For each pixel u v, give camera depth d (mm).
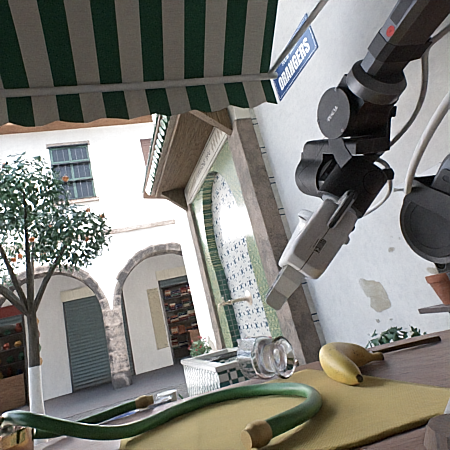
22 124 1797
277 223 2850
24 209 4046
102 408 6550
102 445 449
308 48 2322
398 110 1764
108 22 1800
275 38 2669
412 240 335
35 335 4220
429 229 319
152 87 1968
